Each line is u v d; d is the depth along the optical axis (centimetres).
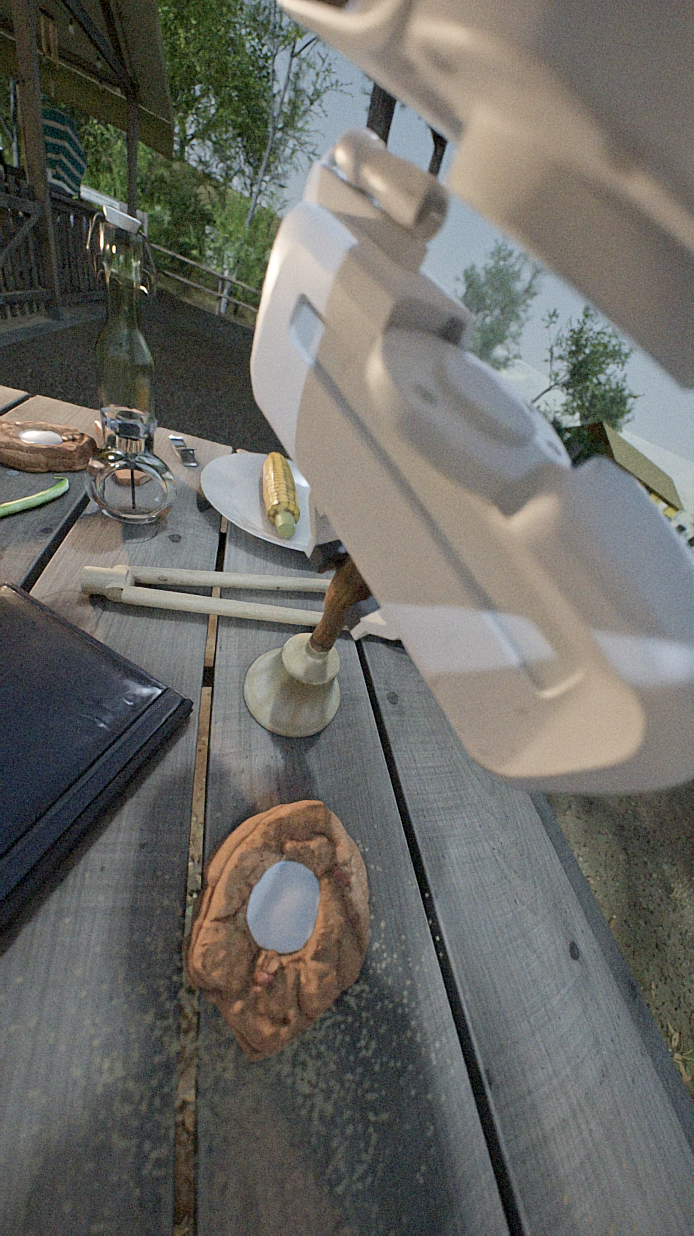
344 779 22.2
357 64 5.4
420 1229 9.7
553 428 437.0
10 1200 7.3
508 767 8.6
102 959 12.0
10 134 431.3
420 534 8.6
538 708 7.4
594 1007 17.6
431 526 8.5
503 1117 12.9
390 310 6.9
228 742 20.8
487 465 6.0
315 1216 9.2
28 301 216.2
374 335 7.4
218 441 210.3
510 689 7.9
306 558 38.3
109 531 28.6
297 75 601.1
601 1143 13.1
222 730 21.1
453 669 9.4
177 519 33.6
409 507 8.6
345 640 31.7
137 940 12.9
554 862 23.9
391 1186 10.3
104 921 12.9
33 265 216.1
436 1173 11.0
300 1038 12.6
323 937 14.2
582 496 5.2
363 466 9.5
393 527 9.4
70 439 32.4
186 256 674.8
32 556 23.5
